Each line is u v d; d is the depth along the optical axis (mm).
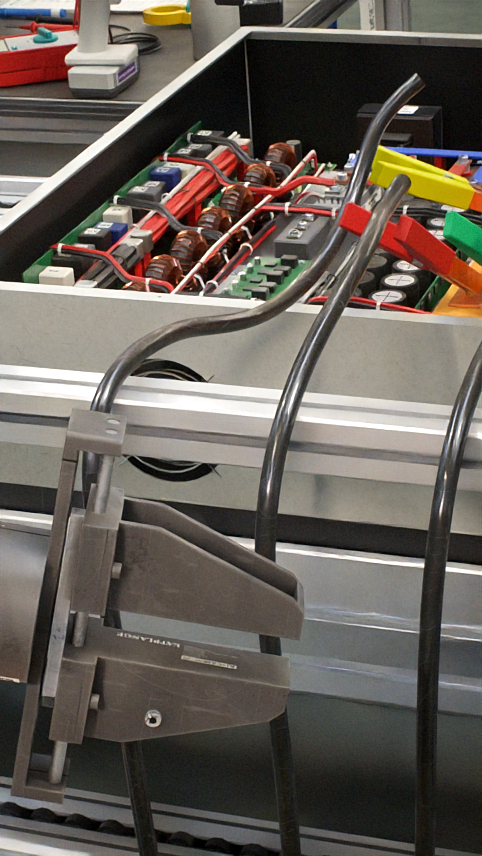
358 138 2397
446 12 6057
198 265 2023
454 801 2707
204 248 2092
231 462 1429
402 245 1614
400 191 1587
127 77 2961
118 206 2141
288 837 1496
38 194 2023
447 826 2661
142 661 806
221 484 1814
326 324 1432
